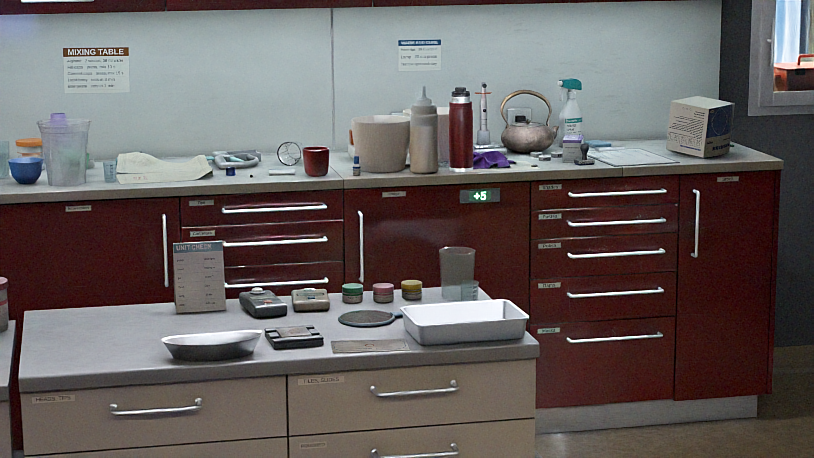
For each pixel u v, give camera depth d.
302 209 4.867
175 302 3.468
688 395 5.303
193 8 4.913
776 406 5.565
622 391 5.250
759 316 5.300
